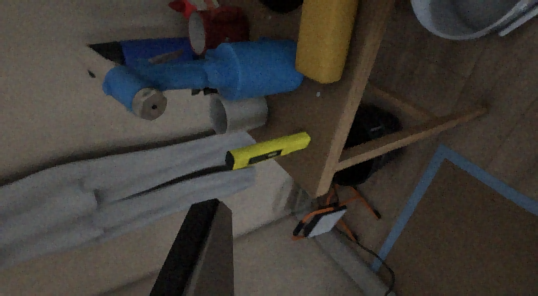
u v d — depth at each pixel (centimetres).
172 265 8.8
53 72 72.3
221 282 8.8
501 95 91.6
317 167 52.5
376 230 145.9
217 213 9.7
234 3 61.7
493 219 101.3
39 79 71.4
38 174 78.1
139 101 34.8
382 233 143.3
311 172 54.1
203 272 8.4
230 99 46.8
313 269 151.5
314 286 144.2
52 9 65.7
